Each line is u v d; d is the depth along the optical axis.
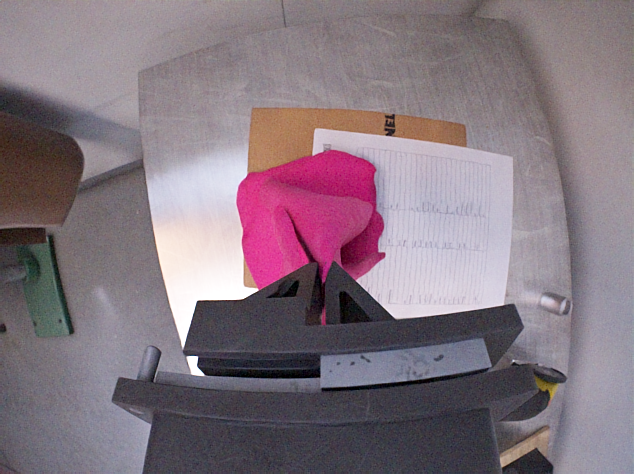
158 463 0.051
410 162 0.373
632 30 0.159
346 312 0.120
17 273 0.954
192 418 0.059
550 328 0.390
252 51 0.370
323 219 0.160
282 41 0.369
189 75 0.371
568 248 0.384
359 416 0.054
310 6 0.440
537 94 0.373
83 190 1.129
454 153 0.373
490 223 0.380
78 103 0.509
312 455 0.052
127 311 1.154
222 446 0.055
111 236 1.140
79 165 0.553
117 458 1.196
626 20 0.160
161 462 0.051
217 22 0.429
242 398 0.060
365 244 0.349
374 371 0.064
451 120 0.375
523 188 0.380
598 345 0.336
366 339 0.068
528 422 0.398
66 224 1.136
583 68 0.274
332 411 0.056
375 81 0.373
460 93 0.373
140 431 1.184
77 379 1.172
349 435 0.055
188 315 0.386
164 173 0.377
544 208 0.381
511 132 0.376
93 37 0.340
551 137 0.377
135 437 1.187
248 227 0.366
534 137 0.376
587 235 0.357
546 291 0.387
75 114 0.546
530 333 0.390
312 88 0.373
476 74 0.372
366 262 0.256
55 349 1.165
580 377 0.375
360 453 0.051
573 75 0.299
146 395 0.060
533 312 0.388
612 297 0.307
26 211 0.447
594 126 0.293
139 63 0.470
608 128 0.267
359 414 0.055
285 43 0.370
